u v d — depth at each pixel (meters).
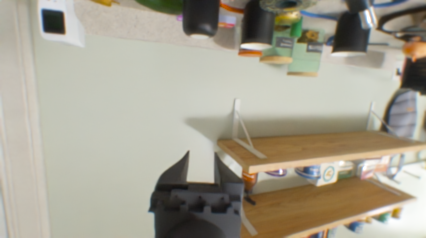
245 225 0.702
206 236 0.145
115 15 0.563
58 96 0.568
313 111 0.943
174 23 0.624
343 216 0.791
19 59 0.507
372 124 1.130
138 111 0.656
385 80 1.094
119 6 0.562
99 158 0.641
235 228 0.162
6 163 0.544
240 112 0.798
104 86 0.605
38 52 0.533
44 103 0.560
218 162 0.222
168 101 0.685
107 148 0.643
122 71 0.615
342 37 0.496
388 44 0.815
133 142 0.669
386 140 0.930
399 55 1.096
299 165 0.624
